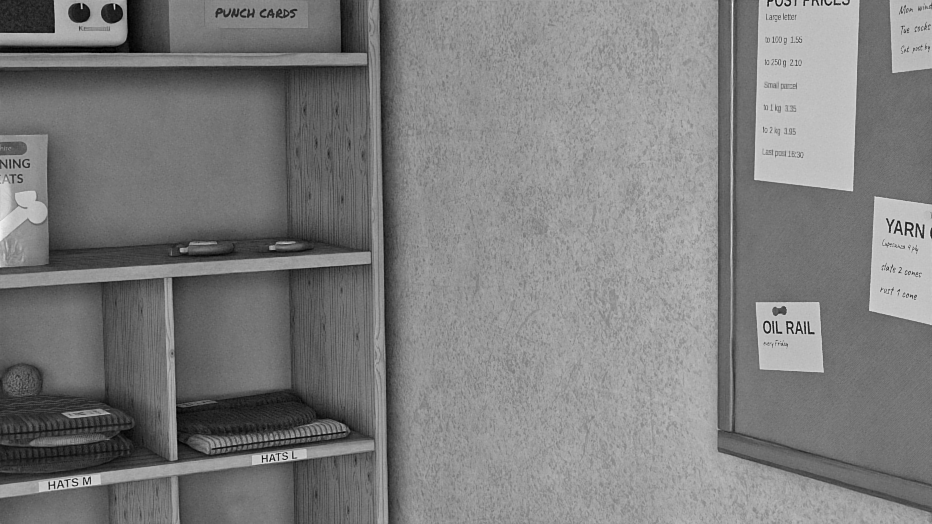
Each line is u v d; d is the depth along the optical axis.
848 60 1.646
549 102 2.146
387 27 2.525
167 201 2.679
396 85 2.510
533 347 2.215
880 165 1.617
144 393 2.486
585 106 2.075
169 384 2.397
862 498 1.686
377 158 2.504
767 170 1.762
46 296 2.597
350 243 2.578
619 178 2.021
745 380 1.815
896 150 1.597
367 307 2.539
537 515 2.232
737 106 1.799
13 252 2.353
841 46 1.653
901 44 1.582
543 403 2.202
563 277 2.142
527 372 2.232
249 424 2.471
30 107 2.562
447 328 2.417
